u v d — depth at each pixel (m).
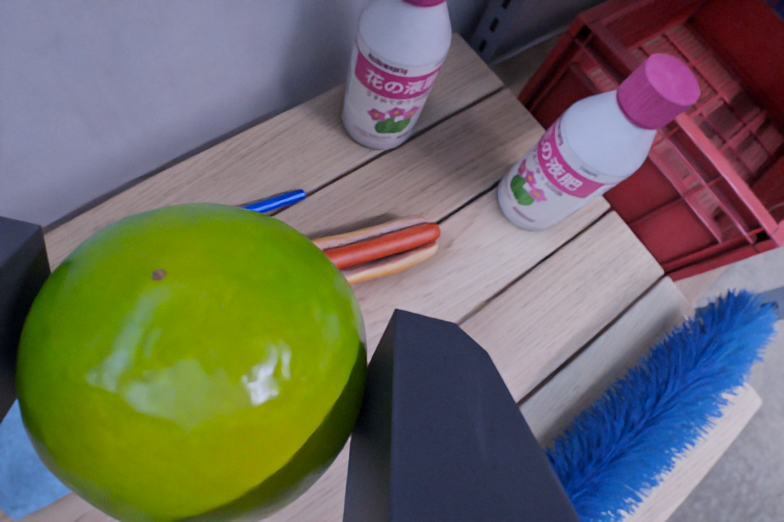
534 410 0.420
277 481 0.058
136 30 0.300
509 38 0.714
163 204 0.418
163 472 0.050
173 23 0.315
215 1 0.321
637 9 0.563
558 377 0.434
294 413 0.057
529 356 0.435
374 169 0.466
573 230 0.485
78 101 0.320
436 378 0.065
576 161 0.353
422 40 0.333
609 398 0.417
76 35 0.273
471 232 0.464
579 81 0.564
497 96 0.521
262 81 0.440
